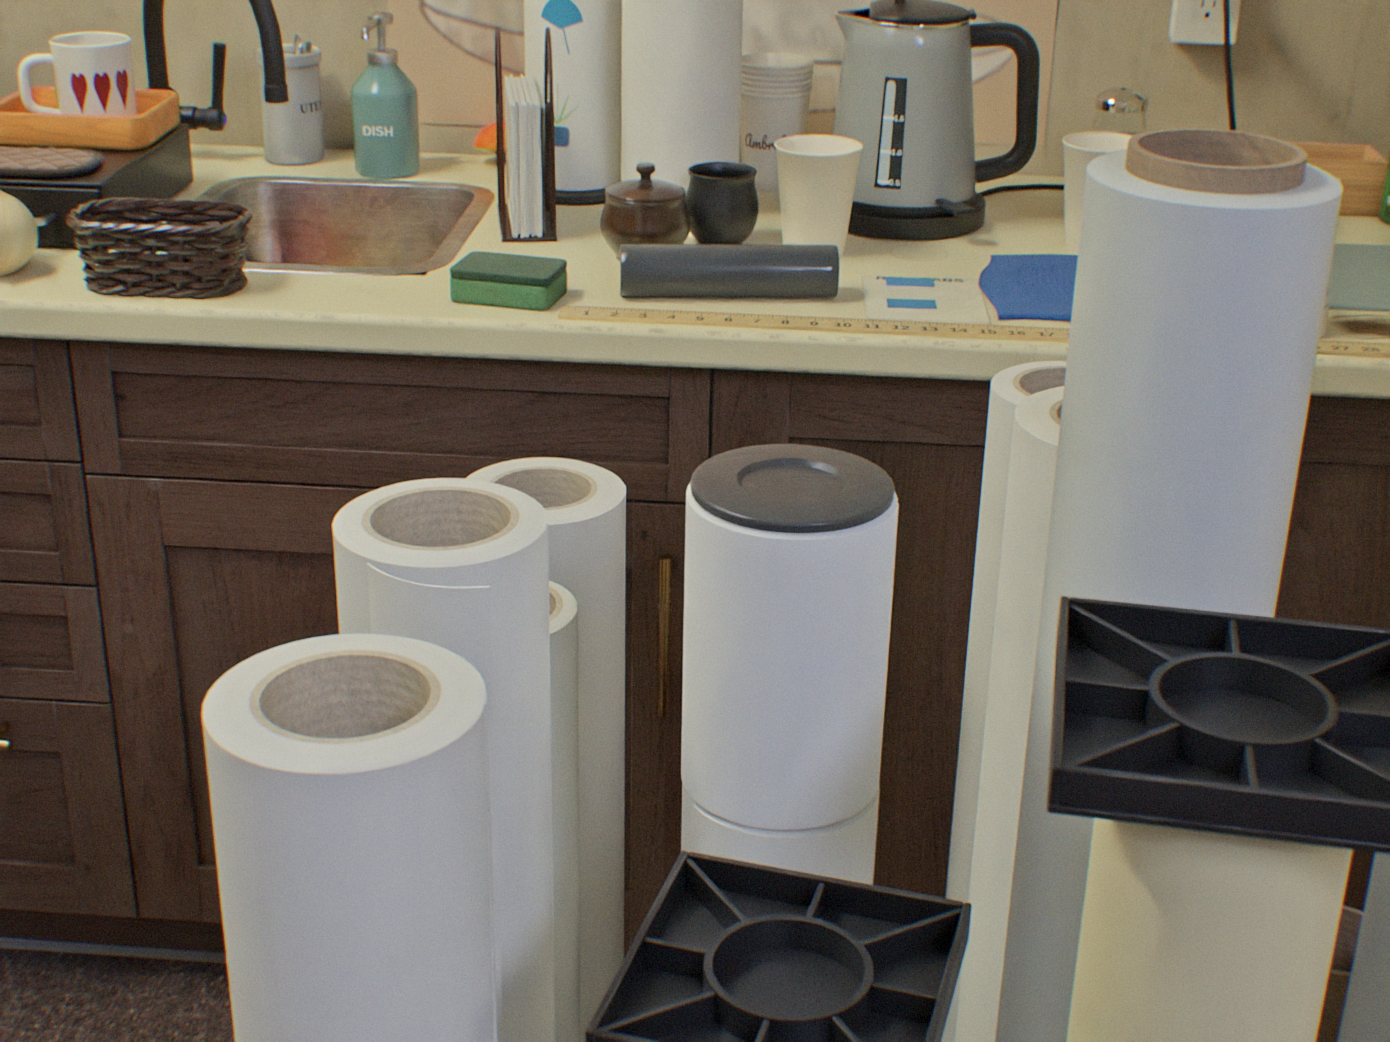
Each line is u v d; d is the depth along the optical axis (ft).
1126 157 3.072
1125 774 2.505
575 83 6.614
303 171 7.095
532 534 3.332
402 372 5.746
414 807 2.687
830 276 5.696
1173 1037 2.754
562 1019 4.521
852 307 5.715
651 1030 2.836
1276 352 2.986
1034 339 5.458
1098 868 2.799
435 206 6.926
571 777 4.293
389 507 3.459
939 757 6.170
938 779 6.204
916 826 6.285
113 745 6.382
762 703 3.283
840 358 5.492
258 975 2.811
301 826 2.658
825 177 6.015
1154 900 2.693
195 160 7.220
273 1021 2.829
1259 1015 2.720
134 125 6.367
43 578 6.141
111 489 5.988
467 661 3.220
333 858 2.677
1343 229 6.622
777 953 3.049
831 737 3.323
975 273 6.058
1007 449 4.508
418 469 5.873
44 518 6.080
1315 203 2.908
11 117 6.373
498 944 3.468
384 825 2.673
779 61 6.975
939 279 5.958
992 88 7.118
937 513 5.819
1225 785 2.485
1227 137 3.143
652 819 6.327
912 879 6.371
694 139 6.379
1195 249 2.909
